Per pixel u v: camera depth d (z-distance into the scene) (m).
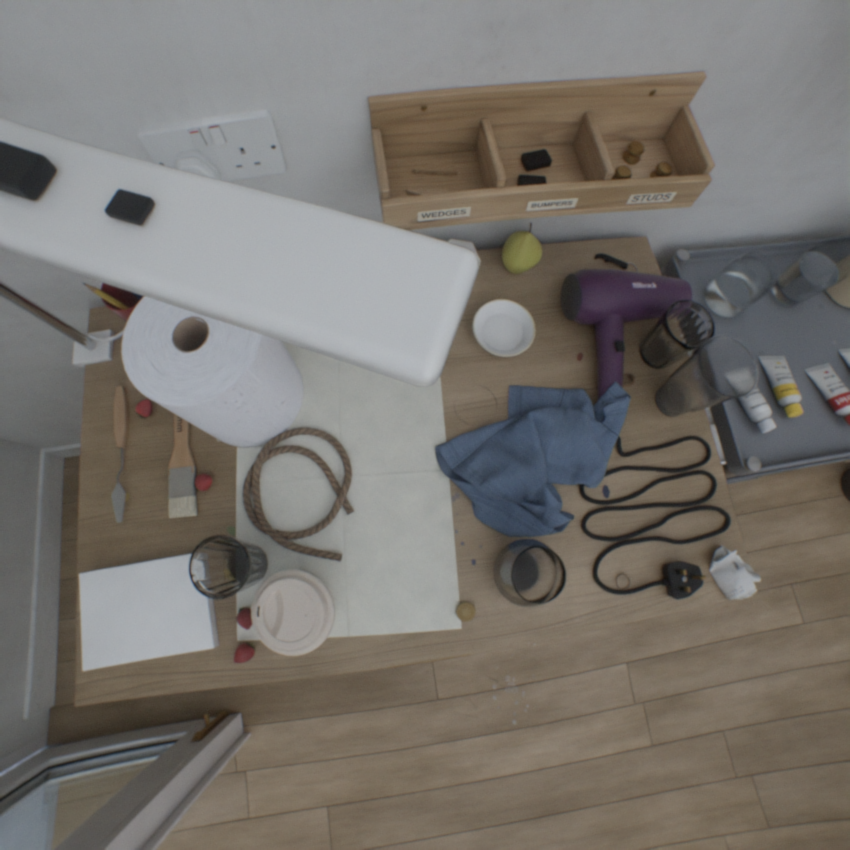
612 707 1.331
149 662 0.577
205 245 0.222
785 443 0.741
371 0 0.381
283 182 0.571
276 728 1.305
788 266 0.773
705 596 0.609
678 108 0.524
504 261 0.703
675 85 0.492
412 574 0.614
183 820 1.236
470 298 0.723
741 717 1.324
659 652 1.373
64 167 0.235
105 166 0.236
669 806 1.260
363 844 1.227
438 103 0.481
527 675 1.355
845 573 1.442
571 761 1.290
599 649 1.376
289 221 0.226
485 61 0.451
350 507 0.627
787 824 1.255
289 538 0.615
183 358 0.473
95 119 0.442
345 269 0.219
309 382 0.682
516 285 0.730
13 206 0.228
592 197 0.514
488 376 0.689
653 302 0.658
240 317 0.216
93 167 0.235
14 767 1.262
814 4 0.446
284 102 0.462
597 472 0.622
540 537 0.629
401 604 0.604
